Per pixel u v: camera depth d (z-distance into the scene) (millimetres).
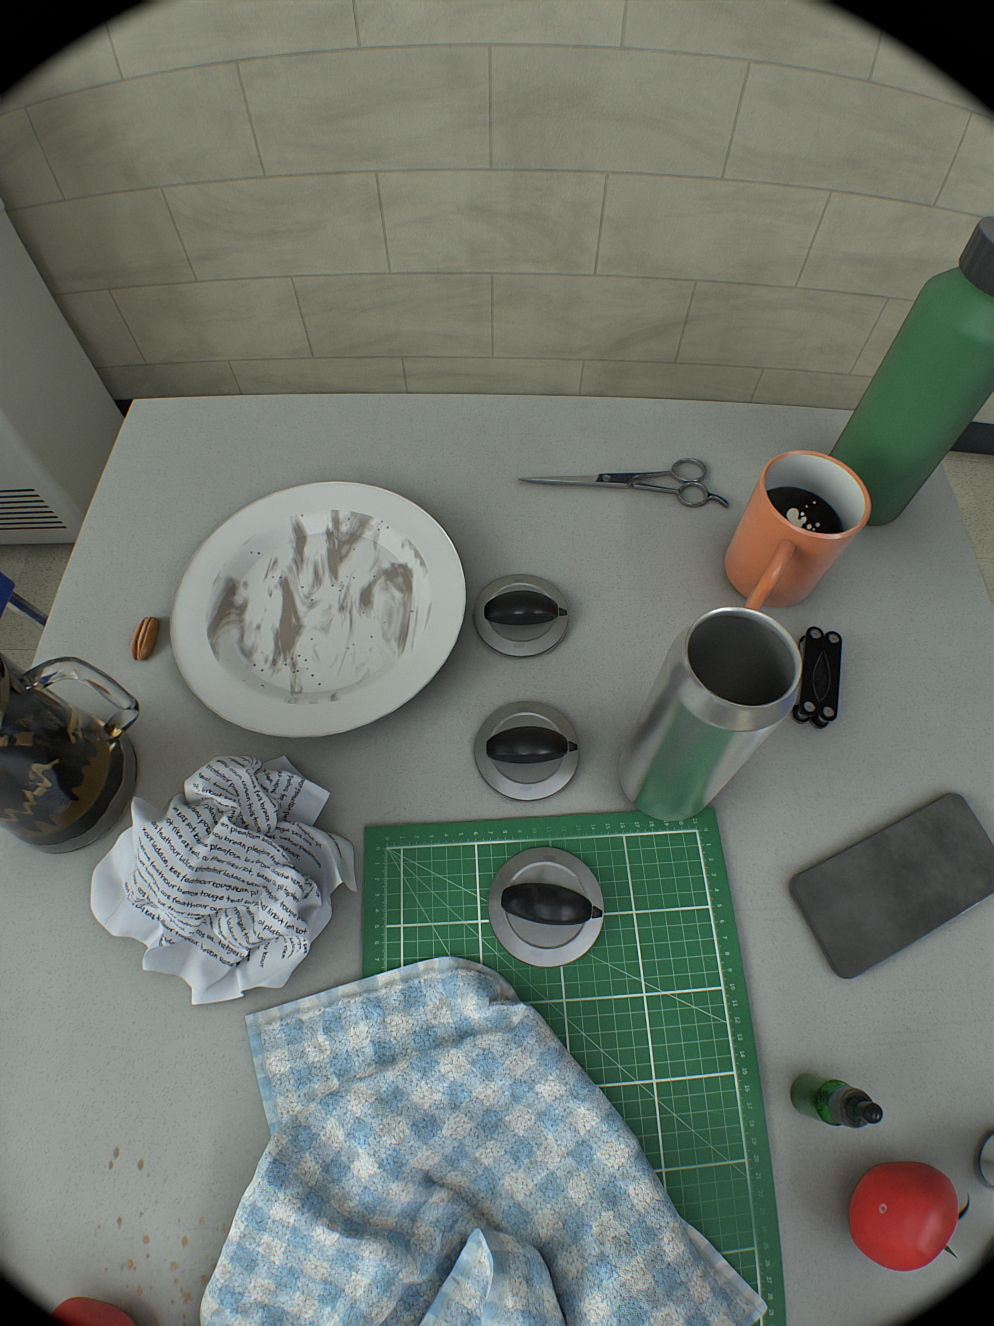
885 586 527
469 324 1348
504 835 444
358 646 504
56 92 891
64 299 1280
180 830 381
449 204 1118
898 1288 322
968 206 1020
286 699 476
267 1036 392
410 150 1032
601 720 481
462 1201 346
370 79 927
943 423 442
